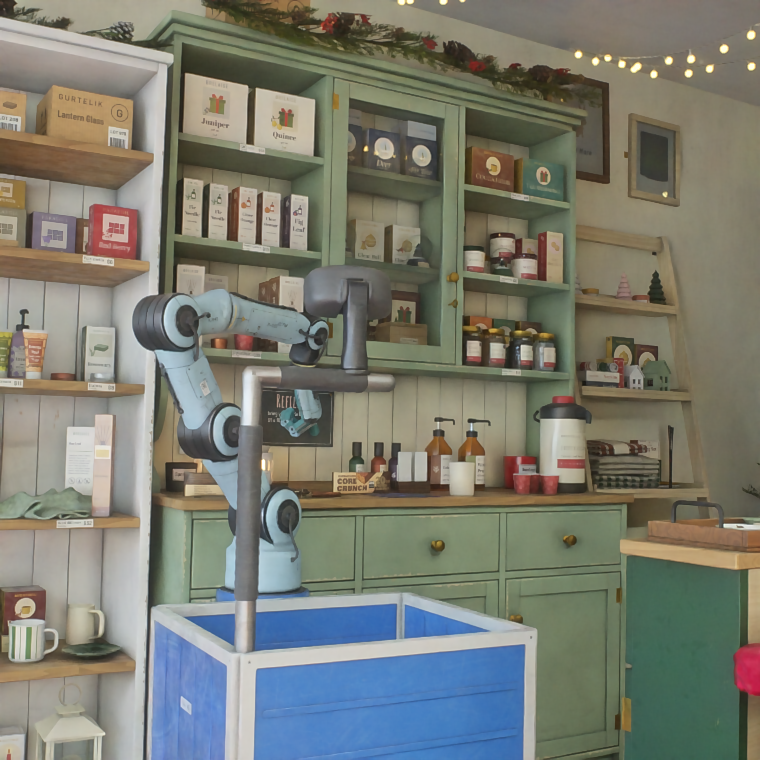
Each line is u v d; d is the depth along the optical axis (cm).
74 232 256.7
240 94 270.2
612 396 337.0
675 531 148.5
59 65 241.3
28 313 244.7
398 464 281.7
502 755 168.4
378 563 256.1
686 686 142.5
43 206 261.3
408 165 303.2
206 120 264.9
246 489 150.8
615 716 294.6
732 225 401.3
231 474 202.5
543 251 324.3
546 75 312.2
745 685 126.9
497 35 344.4
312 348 226.1
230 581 209.1
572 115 324.7
